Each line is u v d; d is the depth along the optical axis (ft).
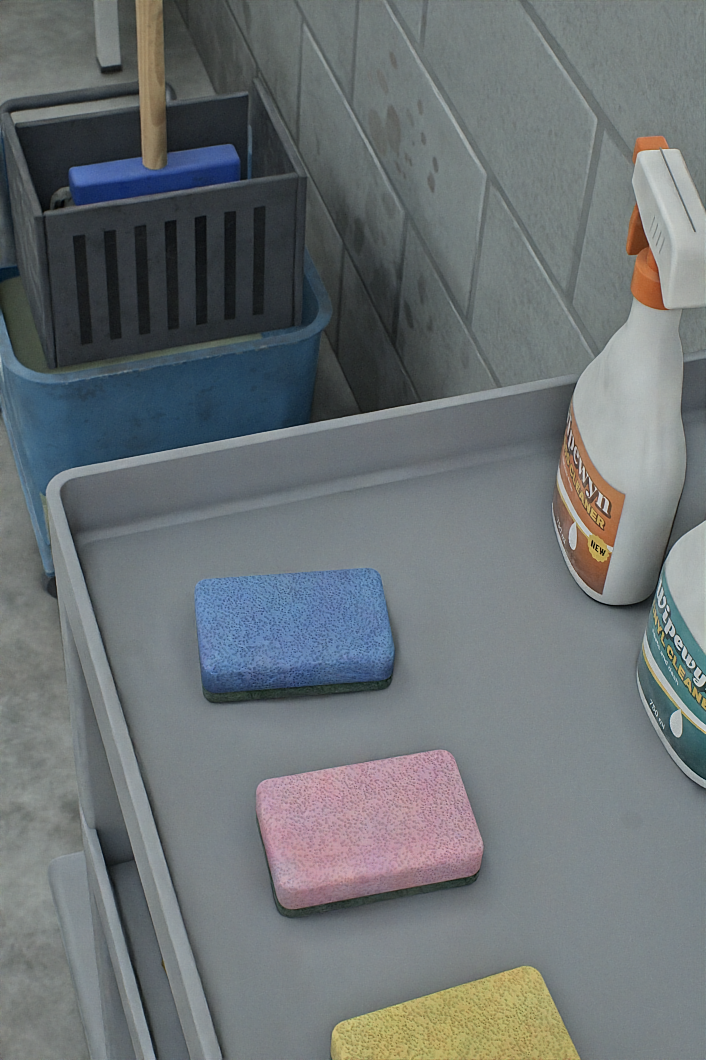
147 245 5.901
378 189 7.065
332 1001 3.047
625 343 3.321
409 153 6.615
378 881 3.121
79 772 4.195
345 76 7.213
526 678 3.521
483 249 6.064
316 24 7.464
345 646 3.426
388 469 3.851
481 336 6.253
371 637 3.444
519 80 5.477
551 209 5.434
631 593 3.609
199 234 5.932
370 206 7.212
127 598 3.605
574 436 3.545
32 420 6.359
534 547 3.749
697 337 4.665
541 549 3.746
